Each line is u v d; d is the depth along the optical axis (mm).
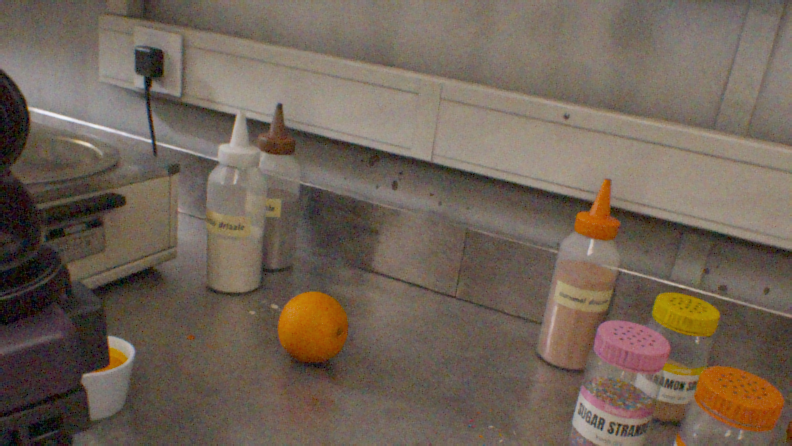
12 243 266
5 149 253
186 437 541
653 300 781
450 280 881
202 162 991
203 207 1014
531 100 747
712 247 756
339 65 829
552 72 774
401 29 833
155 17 976
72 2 1031
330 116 853
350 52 869
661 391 656
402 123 817
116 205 699
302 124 873
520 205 833
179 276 820
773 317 734
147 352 650
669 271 783
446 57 820
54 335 268
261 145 834
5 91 247
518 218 839
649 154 713
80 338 308
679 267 775
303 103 864
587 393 574
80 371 282
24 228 272
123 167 747
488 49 797
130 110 1043
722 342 763
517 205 835
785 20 669
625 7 725
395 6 828
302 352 645
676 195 713
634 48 733
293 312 646
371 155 897
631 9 723
